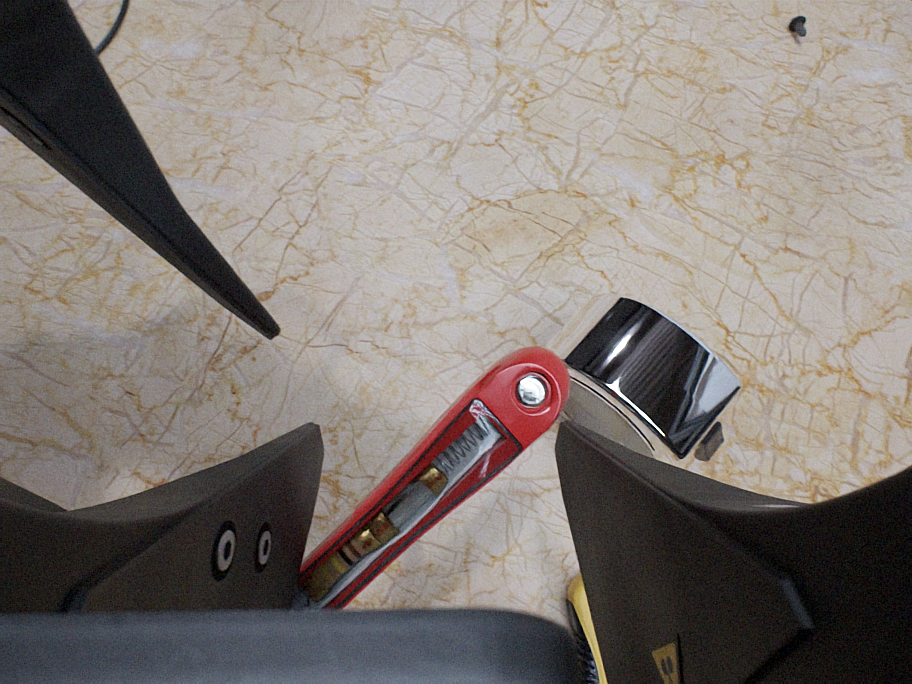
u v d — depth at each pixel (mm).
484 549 306
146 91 361
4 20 73
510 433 132
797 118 385
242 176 351
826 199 371
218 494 84
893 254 364
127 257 334
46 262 330
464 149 364
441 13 389
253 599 98
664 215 361
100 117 86
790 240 362
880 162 380
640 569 92
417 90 373
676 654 80
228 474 93
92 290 328
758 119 383
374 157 359
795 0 409
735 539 66
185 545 73
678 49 393
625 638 101
